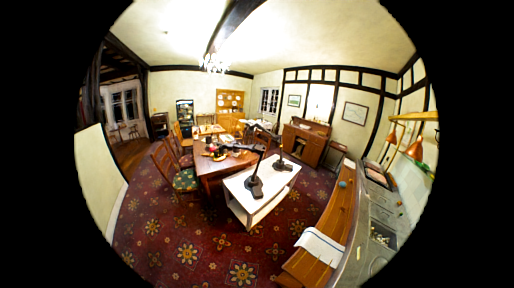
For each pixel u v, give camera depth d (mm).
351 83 1369
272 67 2917
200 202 1095
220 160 1057
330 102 1936
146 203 671
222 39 1098
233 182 900
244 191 811
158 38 656
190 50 1518
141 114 2193
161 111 2473
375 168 662
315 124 2356
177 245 422
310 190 1511
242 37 1294
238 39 1362
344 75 1450
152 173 1232
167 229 536
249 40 1402
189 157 1412
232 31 904
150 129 2165
